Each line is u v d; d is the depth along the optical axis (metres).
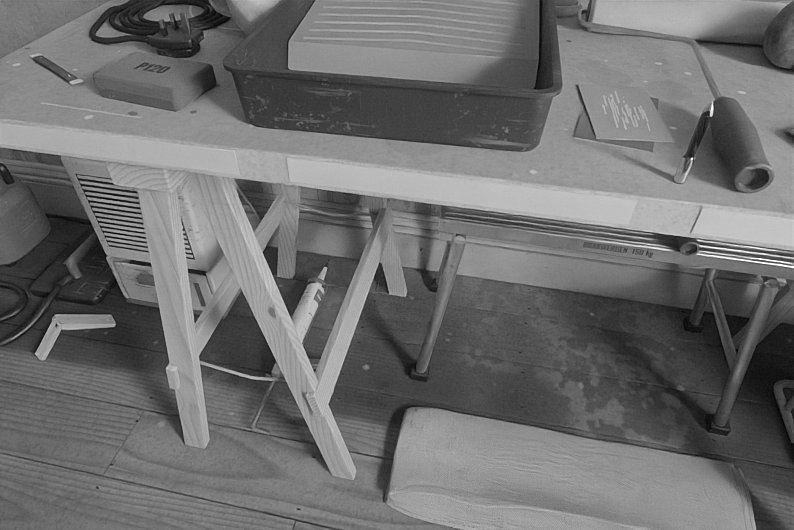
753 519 1.022
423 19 0.643
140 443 1.146
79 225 1.683
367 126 0.502
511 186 0.467
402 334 1.370
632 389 1.253
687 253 0.884
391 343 1.348
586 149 0.503
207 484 1.082
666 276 1.378
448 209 0.975
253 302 0.778
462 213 0.965
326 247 1.560
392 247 1.356
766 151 0.503
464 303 1.450
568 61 0.653
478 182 0.471
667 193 0.452
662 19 0.681
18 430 1.166
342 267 1.550
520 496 1.033
